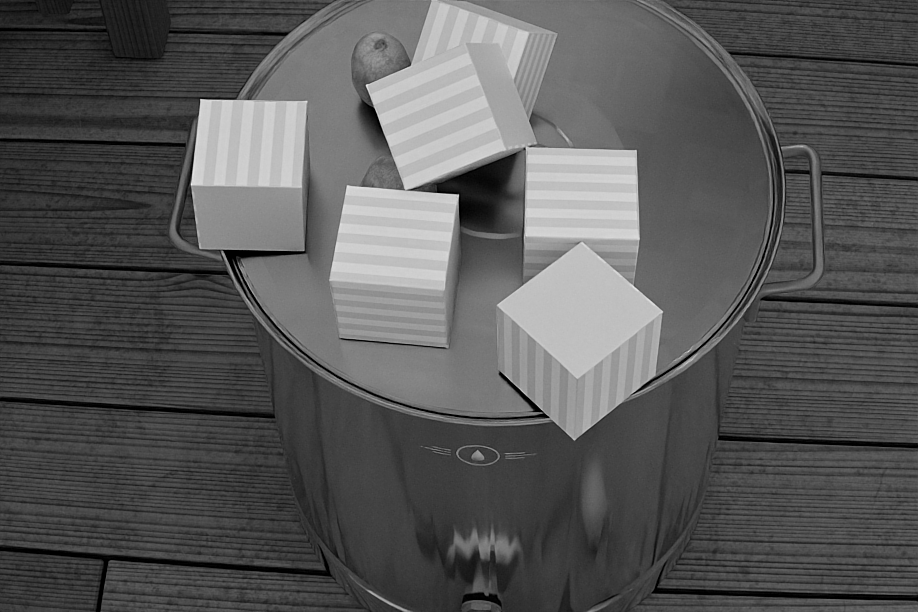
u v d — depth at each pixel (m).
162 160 1.637
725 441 1.468
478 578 1.234
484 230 1.090
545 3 1.195
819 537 1.417
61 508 1.441
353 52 1.122
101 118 1.667
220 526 1.431
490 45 1.042
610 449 1.095
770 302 1.542
